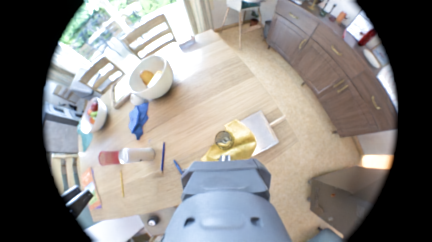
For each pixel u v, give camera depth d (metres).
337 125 0.880
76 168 0.955
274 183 0.970
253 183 0.087
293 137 0.397
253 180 0.092
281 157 1.040
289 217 0.825
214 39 0.595
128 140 0.460
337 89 0.740
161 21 0.622
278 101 1.218
